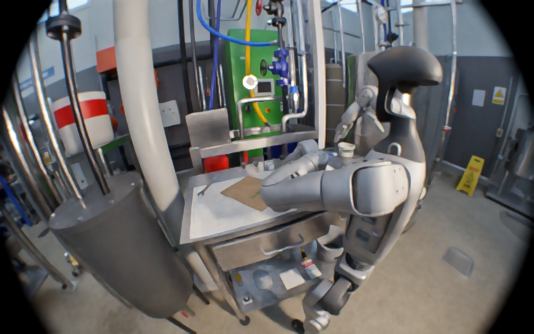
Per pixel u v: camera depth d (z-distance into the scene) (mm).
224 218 459
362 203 194
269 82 2212
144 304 420
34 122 1178
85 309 616
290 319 791
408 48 162
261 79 2158
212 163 1011
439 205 1473
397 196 182
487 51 989
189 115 700
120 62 405
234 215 470
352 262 395
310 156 372
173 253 601
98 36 1338
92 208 302
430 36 1815
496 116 1204
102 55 1384
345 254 446
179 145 2501
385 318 657
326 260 957
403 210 209
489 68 1072
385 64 192
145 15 387
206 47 2134
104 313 650
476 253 751
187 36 1946
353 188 208
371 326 641
